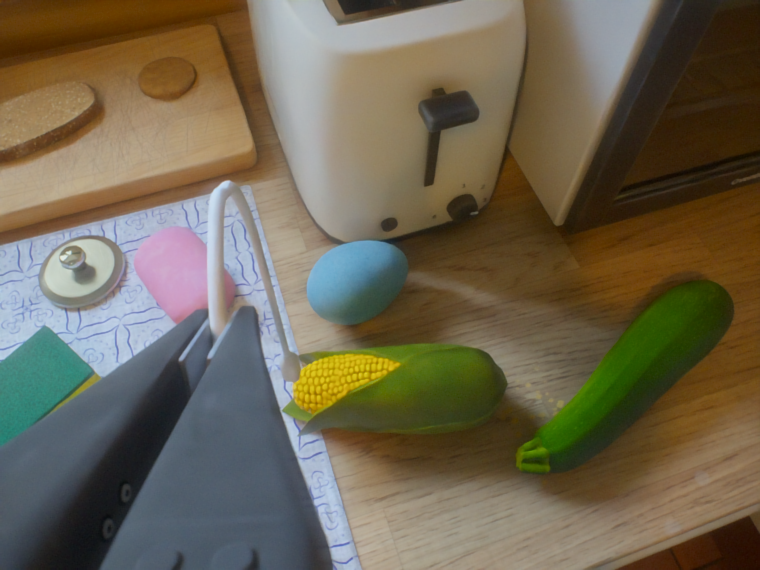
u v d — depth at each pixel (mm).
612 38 365
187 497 74
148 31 656
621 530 393
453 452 419
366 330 468
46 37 632
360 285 427
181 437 87
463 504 401
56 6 610
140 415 97
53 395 414
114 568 64
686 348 410
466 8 373
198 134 546
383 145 403
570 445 386
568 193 464
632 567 1202
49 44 640
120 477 88
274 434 87
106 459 85
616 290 487
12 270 495
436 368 386
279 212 527
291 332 466
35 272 494
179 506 72
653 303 439
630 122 384
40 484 78
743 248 509
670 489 406
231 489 75
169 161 529
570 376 449
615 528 393
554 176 477
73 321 470
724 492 405
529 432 427
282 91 445
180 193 538
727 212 529
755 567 1121
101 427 91
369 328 469
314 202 479
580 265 500
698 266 500
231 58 633
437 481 409
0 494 77
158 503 73
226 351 115
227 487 75
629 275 495
